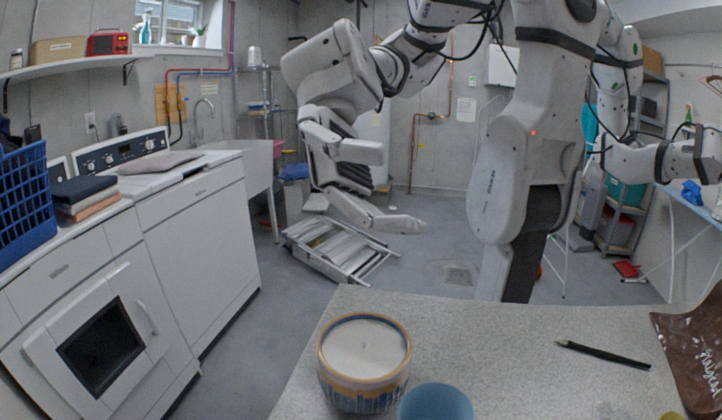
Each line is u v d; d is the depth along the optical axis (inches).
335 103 11.12
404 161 134.87
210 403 37.46
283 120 126.17
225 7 71.34
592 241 84.52
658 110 59.28
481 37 15.30
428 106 122.21
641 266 69.64
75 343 30.77
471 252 87.73
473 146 124.07
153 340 30.34
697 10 18.31
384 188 119.92
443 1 13.34
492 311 14.40
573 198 19.40
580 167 19.28
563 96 15.33
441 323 13.81
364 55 11.64
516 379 10.01
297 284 72.05
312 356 11.78
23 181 14.02
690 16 23.17
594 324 12.16
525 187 17.61
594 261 78.64
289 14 110.92
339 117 11.41
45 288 15.45
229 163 50.71
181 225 39.95
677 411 4.71
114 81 42.85
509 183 17.99
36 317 13.54
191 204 41.81
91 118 39.23
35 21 16.29
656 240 62.66
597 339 11.08
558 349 11.13
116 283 25.00
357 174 11.12
